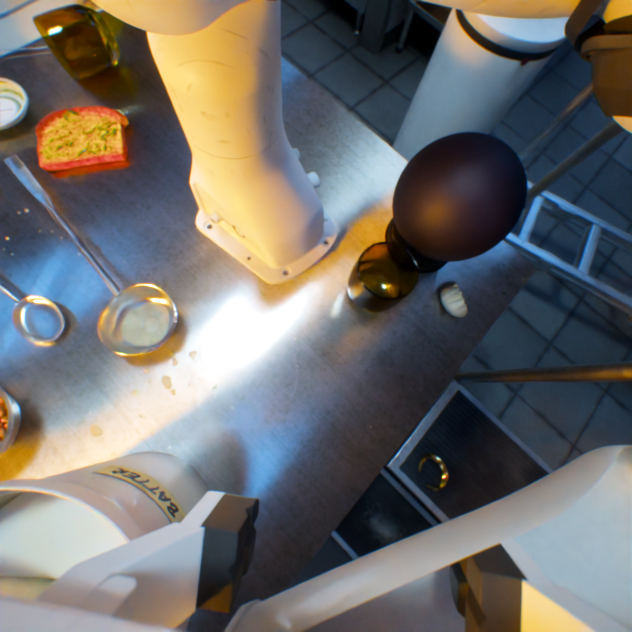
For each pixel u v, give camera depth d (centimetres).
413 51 172.6
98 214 42.7
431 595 9.2
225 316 40.5
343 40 169.6
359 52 168.2
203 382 38.0
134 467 27.3
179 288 41.0
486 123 105.5
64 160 43.0
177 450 35.6
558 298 137.6
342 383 39.6
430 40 176.6
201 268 42.0
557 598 5.7
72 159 43.2
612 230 117.0
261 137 29.8
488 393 122.4
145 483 24.9
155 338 37.9
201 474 35.2
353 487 36.4
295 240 38.6
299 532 34.6
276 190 35.2
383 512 82.3
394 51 171.1
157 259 41.8
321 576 7.5
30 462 33.9
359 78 162.8
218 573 6.7
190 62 22.8
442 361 41.8
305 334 40.9
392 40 170.1
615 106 18.5
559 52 185.0
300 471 36.3
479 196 29.3
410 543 7.1
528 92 172.7
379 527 81.2
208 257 42.6
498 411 120.8
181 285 41.1
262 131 29.3
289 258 41.1
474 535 6.3
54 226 41.6
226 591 6.7
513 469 67.9
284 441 37.0
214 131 27.7
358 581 6.2
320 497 35.7
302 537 34.5
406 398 39.9
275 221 36.3
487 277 46.1
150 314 39.2
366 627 9.0
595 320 136.4
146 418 36.2
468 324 43.7
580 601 5.6
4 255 39.9
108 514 17.9
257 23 23.1
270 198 35.2
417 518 82.7
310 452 37.0
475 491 65.8
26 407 35.3
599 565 9.3
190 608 6.6
